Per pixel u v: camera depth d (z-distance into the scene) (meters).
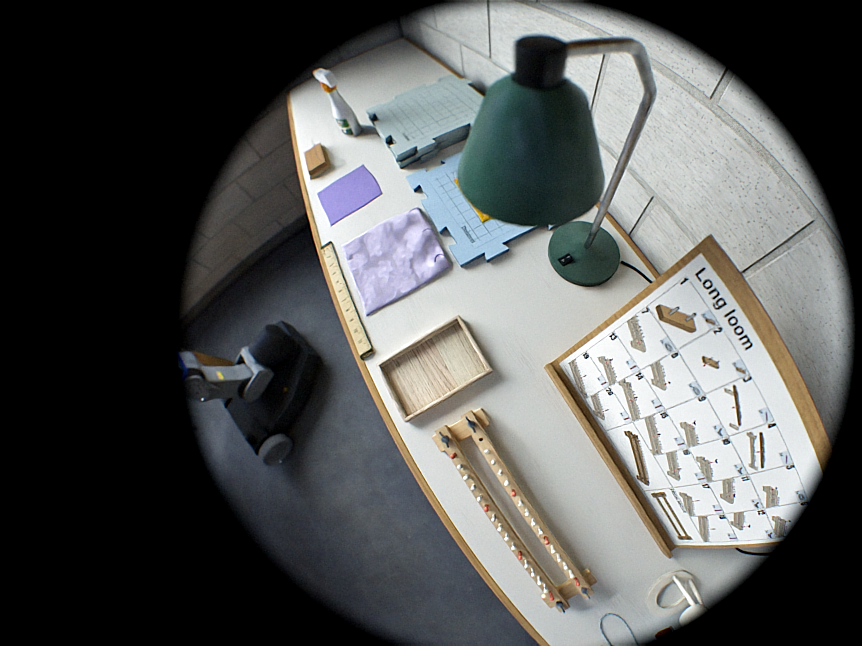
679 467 0.369
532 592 0.402
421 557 1.134
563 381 0.495
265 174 1.127
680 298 0.304
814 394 0.320
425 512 1.201
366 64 0.831
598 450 0.461
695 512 0.362
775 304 0.340
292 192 1.345
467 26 0.551
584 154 0.203
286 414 1.174
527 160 0.196
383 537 1.154
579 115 0.176
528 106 0.167
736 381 0.277
